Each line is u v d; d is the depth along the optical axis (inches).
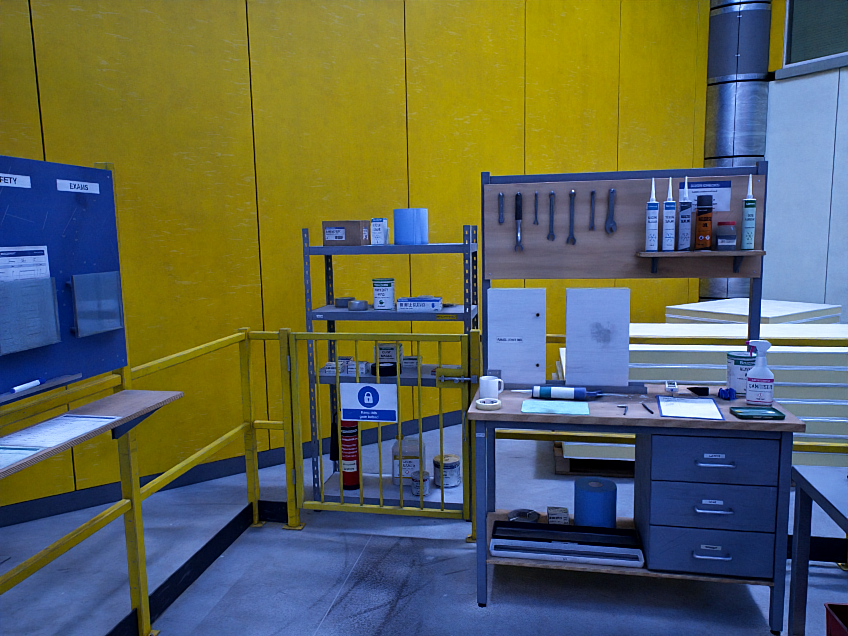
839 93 242.26
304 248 140.16
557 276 118.22
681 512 100.65
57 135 141.91
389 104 186.80
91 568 124.65
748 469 97.89
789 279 262.78
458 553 127.35
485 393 109.75
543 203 116.99
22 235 77.20
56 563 126.90
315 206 177.13
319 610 109.06
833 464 152.53
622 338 112.63
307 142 174.06
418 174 194.56
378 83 184.18
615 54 236.73
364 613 107.93
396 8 185.05
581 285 238.73
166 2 151.47
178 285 159.09
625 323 112.20
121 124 148.67
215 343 123.41
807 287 257.47
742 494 98.54
